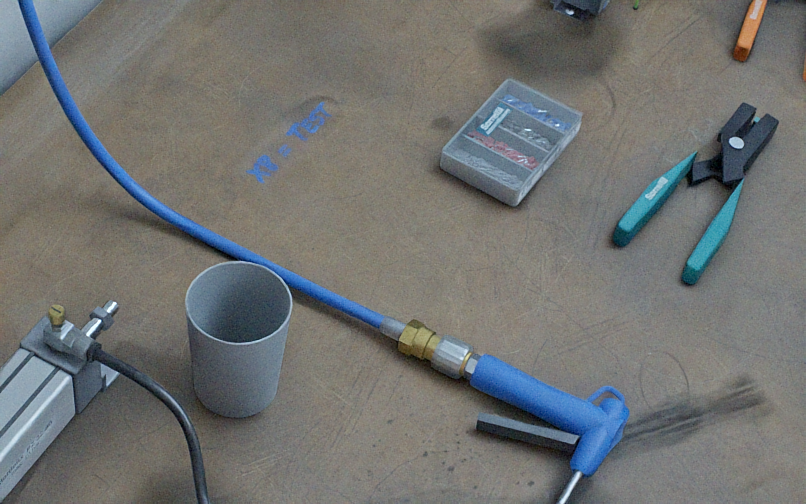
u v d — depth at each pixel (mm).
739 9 1488
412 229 1279
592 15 1461
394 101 1368
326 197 1292
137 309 1205
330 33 1414
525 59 1416
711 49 1448
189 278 1228
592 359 1215
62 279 1216
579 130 1366
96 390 1140
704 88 1414
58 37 1419
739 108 1376
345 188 1300
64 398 1099
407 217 1287
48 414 1086
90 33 1387
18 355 1102
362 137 1338
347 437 1151
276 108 1350
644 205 1290
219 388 1126
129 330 1192
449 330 1220
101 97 1340
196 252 1245
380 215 1286
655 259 1283
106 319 1150
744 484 1155
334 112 1353
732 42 1457
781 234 1313
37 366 1098
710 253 1267
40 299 1202
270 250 1253
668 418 1186
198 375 1133
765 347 1237
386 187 1305
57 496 1097
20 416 1071
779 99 1415
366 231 1274
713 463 1164
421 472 1138
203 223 1264
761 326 1250
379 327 1199
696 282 1272
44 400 1081
